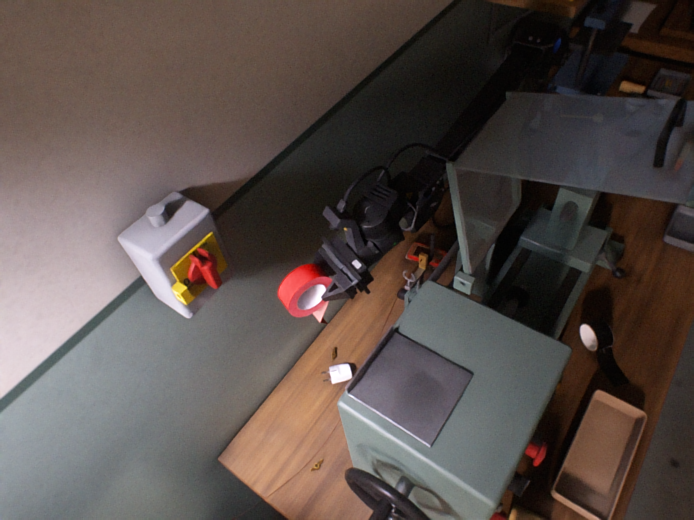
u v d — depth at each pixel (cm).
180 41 55.6
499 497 59.4
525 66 90.9
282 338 104.9
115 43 49.7
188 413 87.5
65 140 49.6
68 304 57.8
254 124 71.0
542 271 116.7
